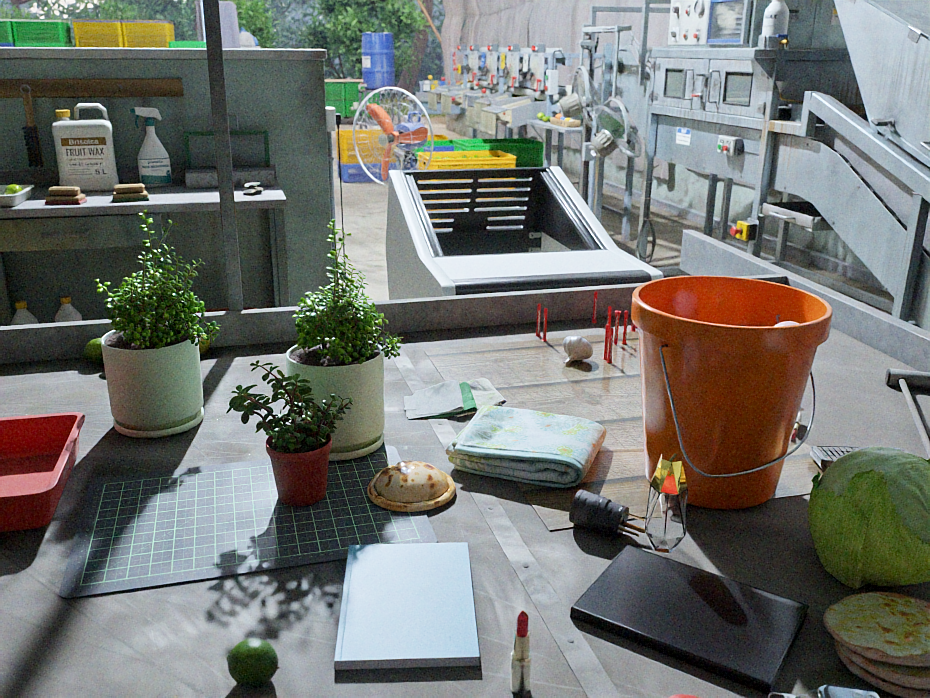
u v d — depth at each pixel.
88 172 2.874
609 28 4.324
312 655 0.897
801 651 0.908
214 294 3.293
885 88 2.856
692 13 3.971
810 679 0.868
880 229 2.934
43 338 1.714
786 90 3.408
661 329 1.111
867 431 1.434
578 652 0.903
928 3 2.924
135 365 1.338
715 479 1.158
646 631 0.915
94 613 0.961
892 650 0.862
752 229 3.534
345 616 0.937
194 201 2.743
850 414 1.501
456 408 1.483
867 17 2.909
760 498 1.183
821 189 3.207
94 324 1.731
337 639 0.901
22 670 0.872
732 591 0.983
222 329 1.803
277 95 3.122
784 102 3.423
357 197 7.906
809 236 5.648
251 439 1.388
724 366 1.086
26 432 1.315
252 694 0.843
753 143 3.593
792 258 5.718
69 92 2.925
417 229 2.557
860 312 1.869
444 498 1.189
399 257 2.782
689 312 1.300
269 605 0.977
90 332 1.734
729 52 3.460
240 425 1.439
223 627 0.939
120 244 2.721
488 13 11.595
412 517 1.156
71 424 1.327
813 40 3.631
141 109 2.922
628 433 1.416
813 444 1.385
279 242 2.859
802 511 1.184
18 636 0.923
